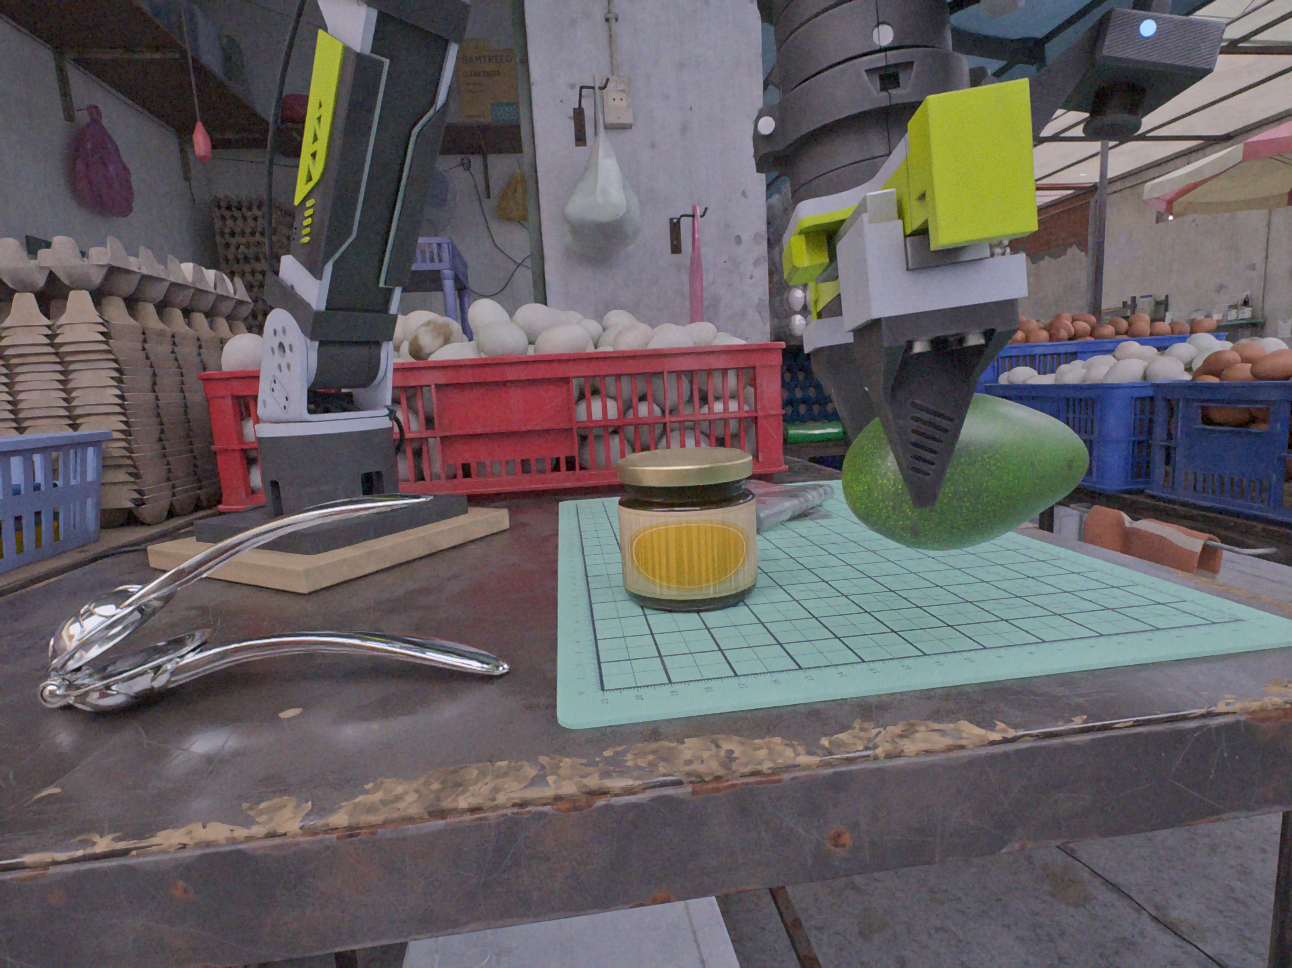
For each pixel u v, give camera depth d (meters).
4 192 2.202
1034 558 0.379
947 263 0.173
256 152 3.549
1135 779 0.209
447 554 0.480
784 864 0.198
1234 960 1.116
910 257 0.173
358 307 0.457
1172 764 0.210
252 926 0.180
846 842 0.199
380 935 0.185
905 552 0.407
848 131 0.211
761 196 1.818
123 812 0.192
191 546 0.475
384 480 0.501
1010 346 1.509
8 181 2.221
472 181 3.702
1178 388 1.010
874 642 0.275
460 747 0.216
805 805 0.196
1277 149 3.223
